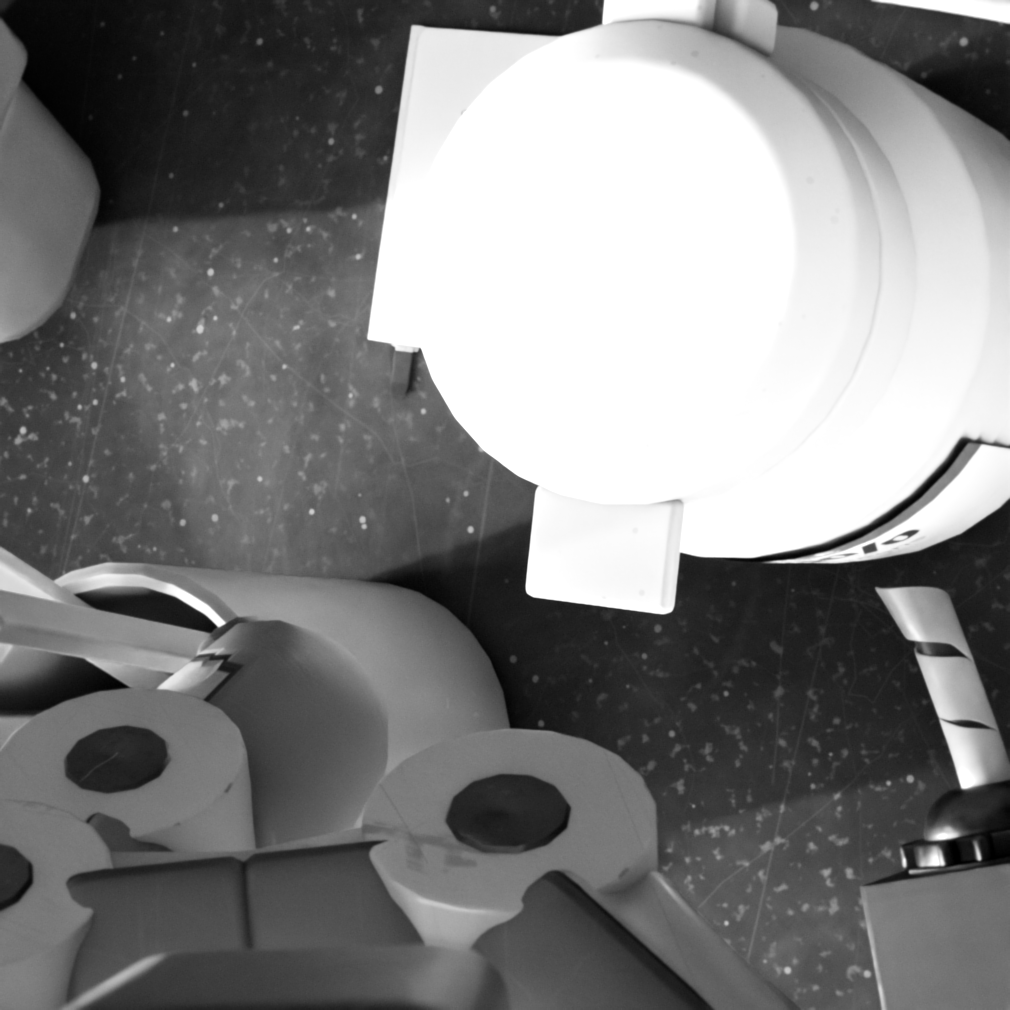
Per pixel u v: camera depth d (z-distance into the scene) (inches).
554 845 7.78
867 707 14.52
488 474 15.59
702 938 7.58
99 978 7.60
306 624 13.68
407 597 15.36
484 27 15.66
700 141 11.13
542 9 15.50
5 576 13.06
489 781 8.03
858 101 12.05
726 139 11.08
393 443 15.87
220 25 16.49
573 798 7.97
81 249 16.37
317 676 10.75
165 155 16.65
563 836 7.82
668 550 11.40
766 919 14.76
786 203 10.96
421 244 11.81
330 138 16.11
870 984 14.48
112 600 13.93
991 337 12.22
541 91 11.47
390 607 14.89
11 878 7.78
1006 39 14.25
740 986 7.40
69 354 16.94
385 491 15.89
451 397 11.76
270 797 10.36
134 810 9.87
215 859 7.79
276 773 10.40
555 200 11.42
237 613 13.13
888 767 14.46
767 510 12.21
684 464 11.22
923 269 11.85
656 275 11.20
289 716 10.56
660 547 11.41
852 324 11.06
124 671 13.81
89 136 16.91
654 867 7.89
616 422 11.28
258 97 16.35
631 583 11.47
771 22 11.80
